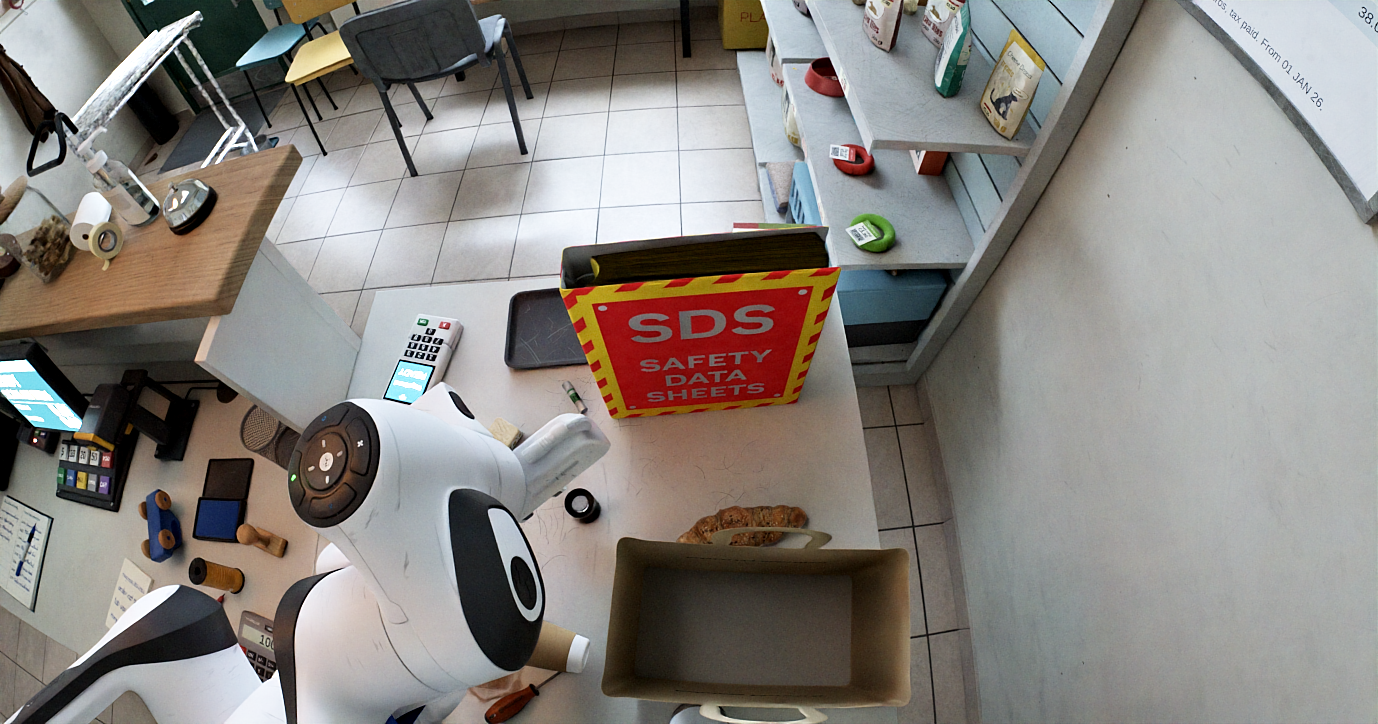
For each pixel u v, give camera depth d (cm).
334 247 199.2
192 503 69.9
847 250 114.8
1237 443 46.2
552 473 44.5
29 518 64.5
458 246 194.3
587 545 67.5
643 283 49.6
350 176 221.3
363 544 23.8
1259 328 43.0
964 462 127.2
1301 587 32.8
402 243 197.2
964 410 127.6
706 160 210.6
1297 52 30.2
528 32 272.4
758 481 71.0
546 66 253.4
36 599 56.9
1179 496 55.9
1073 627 76.7
